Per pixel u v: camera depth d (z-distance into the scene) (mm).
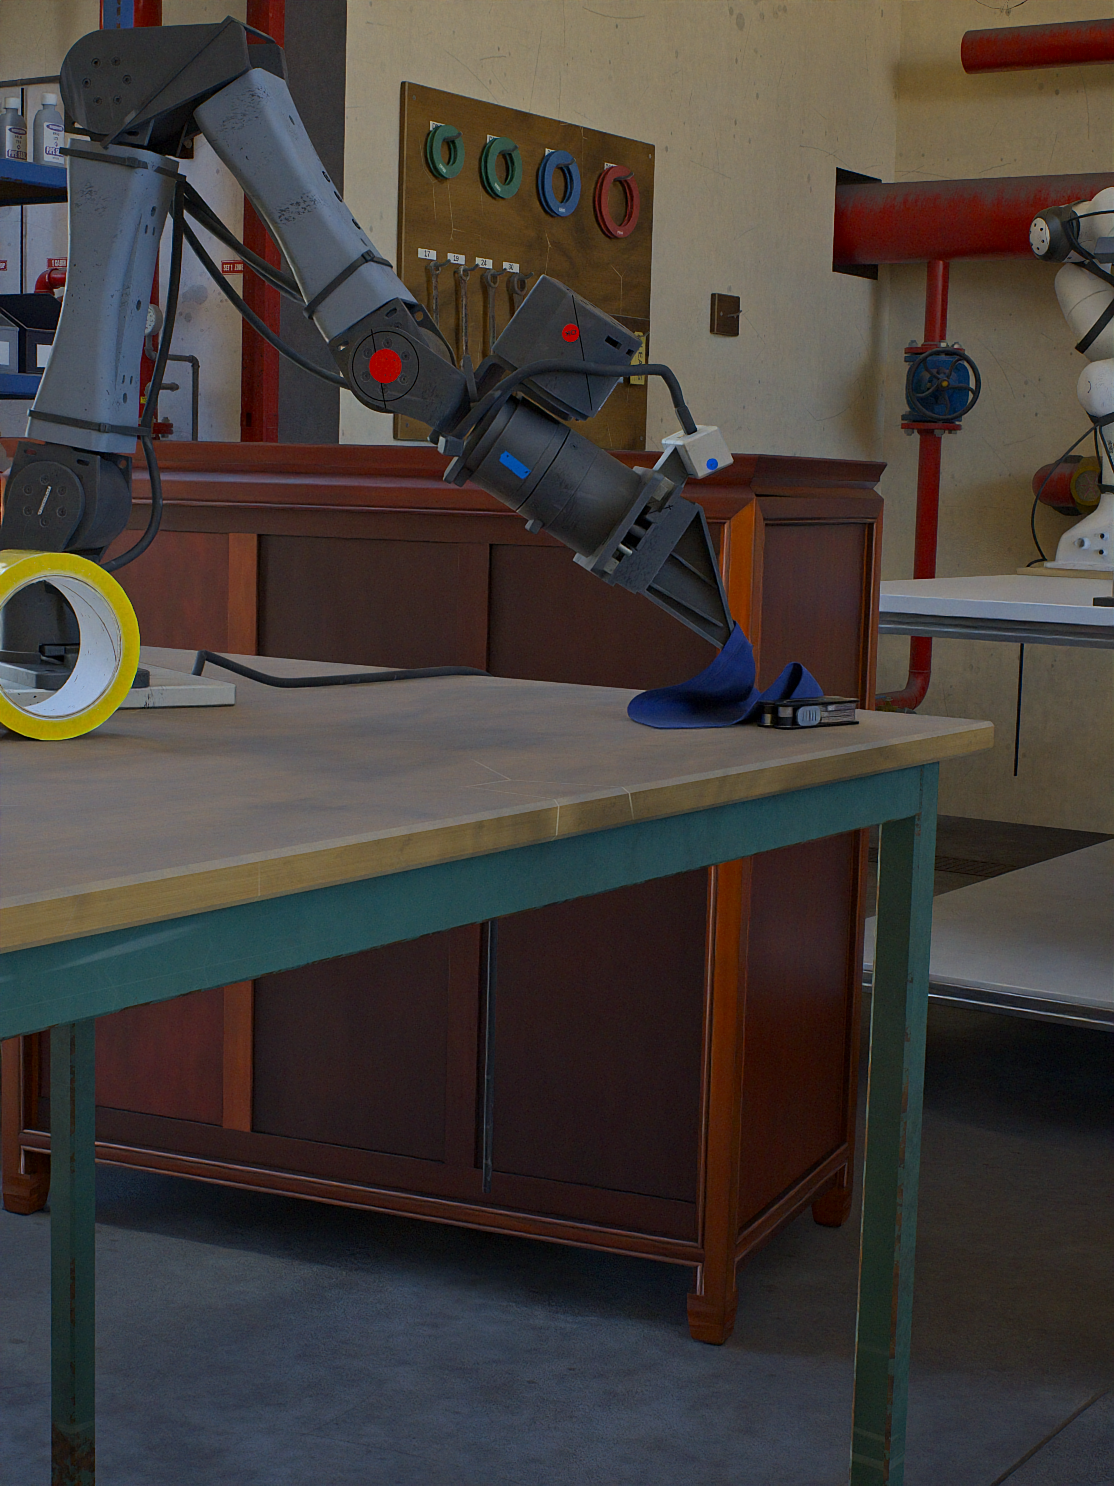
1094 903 3952
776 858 2553
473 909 1090
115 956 892
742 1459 2199
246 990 2698
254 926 960
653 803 1171
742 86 5751
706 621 1449
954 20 6355
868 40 6292
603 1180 2540
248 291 4624
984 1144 3282
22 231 8439
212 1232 2810
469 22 4798
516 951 2555
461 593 2534
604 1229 2522
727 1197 2459
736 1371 2417
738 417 5882
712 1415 2301
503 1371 2400
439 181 4732
